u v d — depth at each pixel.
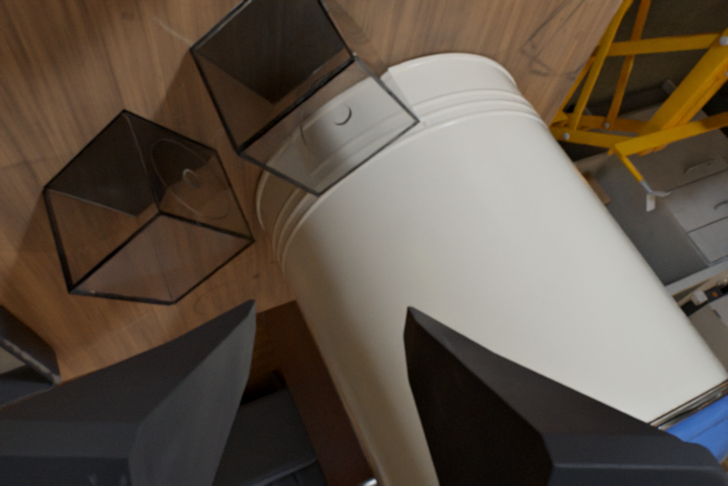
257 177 0.450
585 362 0.316
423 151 0.378
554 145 0.420
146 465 0.087
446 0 0.378
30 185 0.358
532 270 0.340
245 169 0.435
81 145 0.349
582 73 2.099
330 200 0.394
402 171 0.375
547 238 0.352
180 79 0.339
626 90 2.558
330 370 0.418
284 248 0.437
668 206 2.252
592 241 0.361
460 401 0.119
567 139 2.098
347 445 1.595
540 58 0.479
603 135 1.946
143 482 0.086
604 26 0.480
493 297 0.335
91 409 0.086
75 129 0.337
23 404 0.086
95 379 0.097
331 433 1.767
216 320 0.135
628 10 2.052
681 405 0.312
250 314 0.145
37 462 0.077
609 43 1.869
